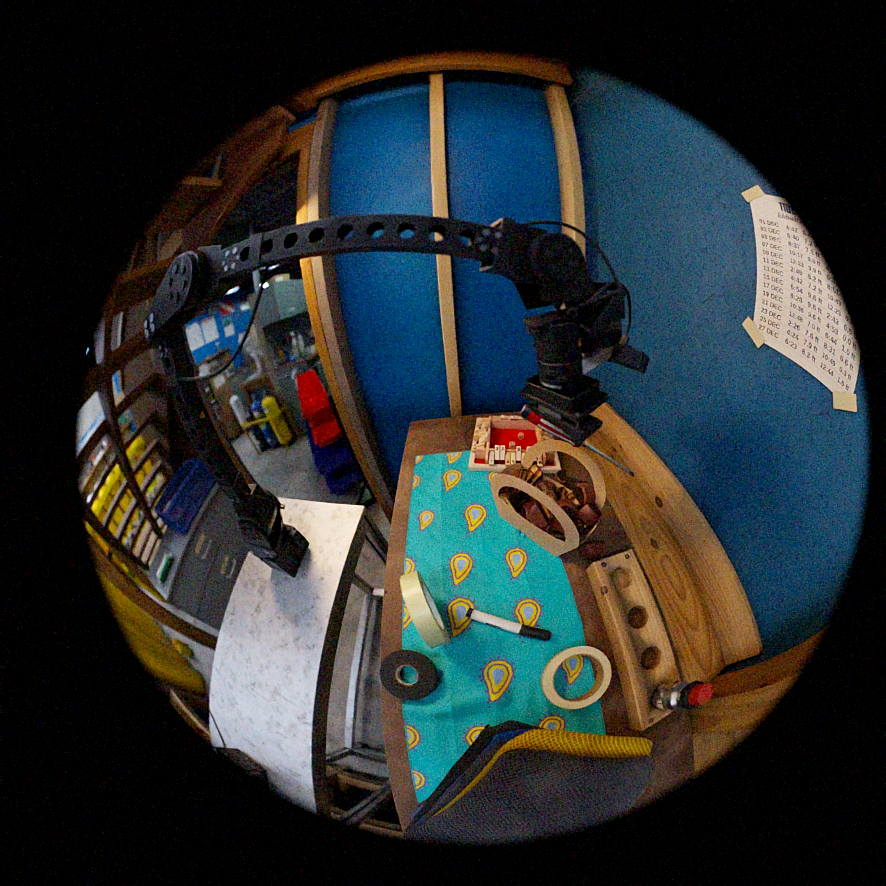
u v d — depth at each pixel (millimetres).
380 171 303
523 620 294
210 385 1825
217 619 414
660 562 327
